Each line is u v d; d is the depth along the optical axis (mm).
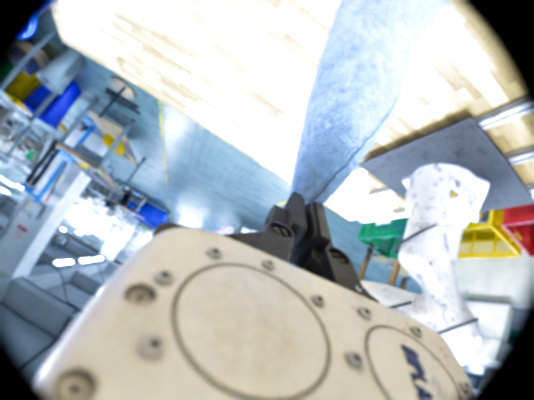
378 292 472
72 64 2233
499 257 1478
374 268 4198
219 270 57
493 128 410
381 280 4678
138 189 8244
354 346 51
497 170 453
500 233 1281
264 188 3263
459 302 408
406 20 171
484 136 408
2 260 3724
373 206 872
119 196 8014
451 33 318
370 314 63
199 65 634
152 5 512
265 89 611
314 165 156
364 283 507
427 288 440
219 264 58
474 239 1721
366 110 160
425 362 56
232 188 3840
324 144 157
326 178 153
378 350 53
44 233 4216
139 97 2578
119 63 776
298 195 137
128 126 3127
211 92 715
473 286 1694
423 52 366
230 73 613
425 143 495
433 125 477
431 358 59
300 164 162
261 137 808
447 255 450
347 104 159
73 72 2280
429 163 537
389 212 857
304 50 468
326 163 154
